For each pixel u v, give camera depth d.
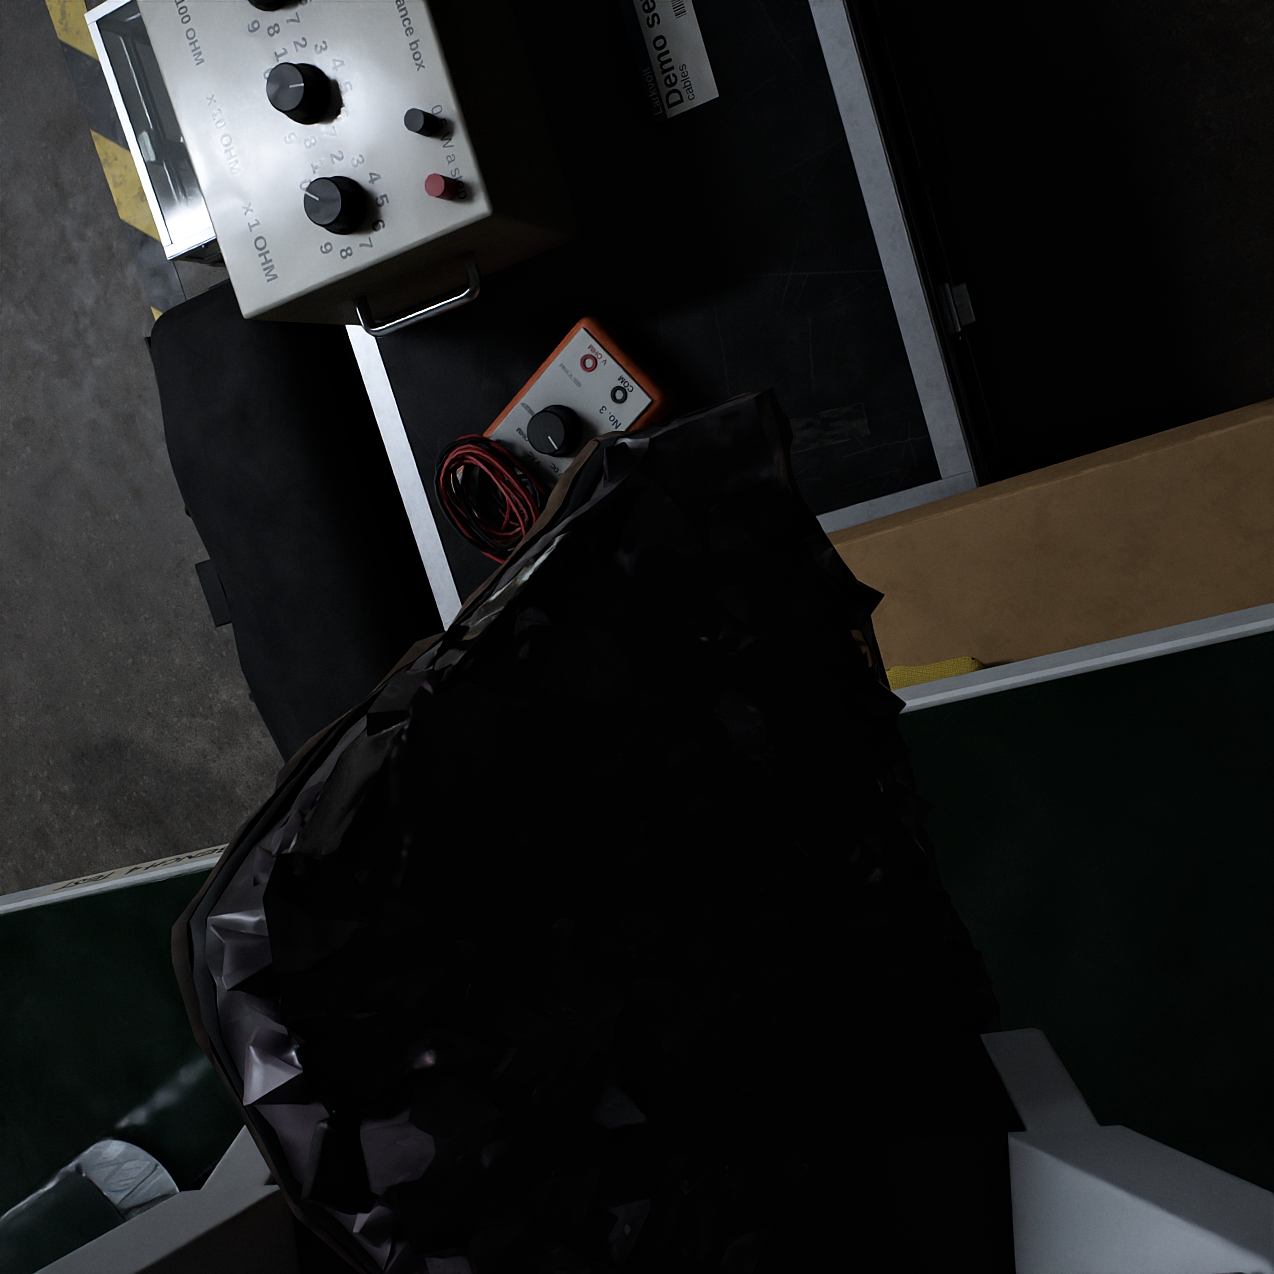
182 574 1.457
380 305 0.924
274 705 1.097
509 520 0.919
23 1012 0.549
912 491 0.879
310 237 0.812
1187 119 1.028
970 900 0.398
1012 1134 0.082
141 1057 0.531
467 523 0.928
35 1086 0.556
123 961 0.524
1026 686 0.379
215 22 0.803
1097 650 0.383
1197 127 1.027
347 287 0.838
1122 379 1.085
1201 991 0.380
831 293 0.871
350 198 0.782
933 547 0.694
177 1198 0.084
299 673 1.073
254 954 0.066
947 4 1.070
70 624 1.527
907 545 0.699
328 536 1.037
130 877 0.517
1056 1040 0.398
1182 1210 0.071
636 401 0.888
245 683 1.459
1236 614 0.373
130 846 1.568
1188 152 1.033
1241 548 0.643
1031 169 1.074
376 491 1.081
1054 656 0.393
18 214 1.429
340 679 1.061
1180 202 1.042
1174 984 0.382
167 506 1.444
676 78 0.875
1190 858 0.373
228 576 1.084
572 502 0.103
